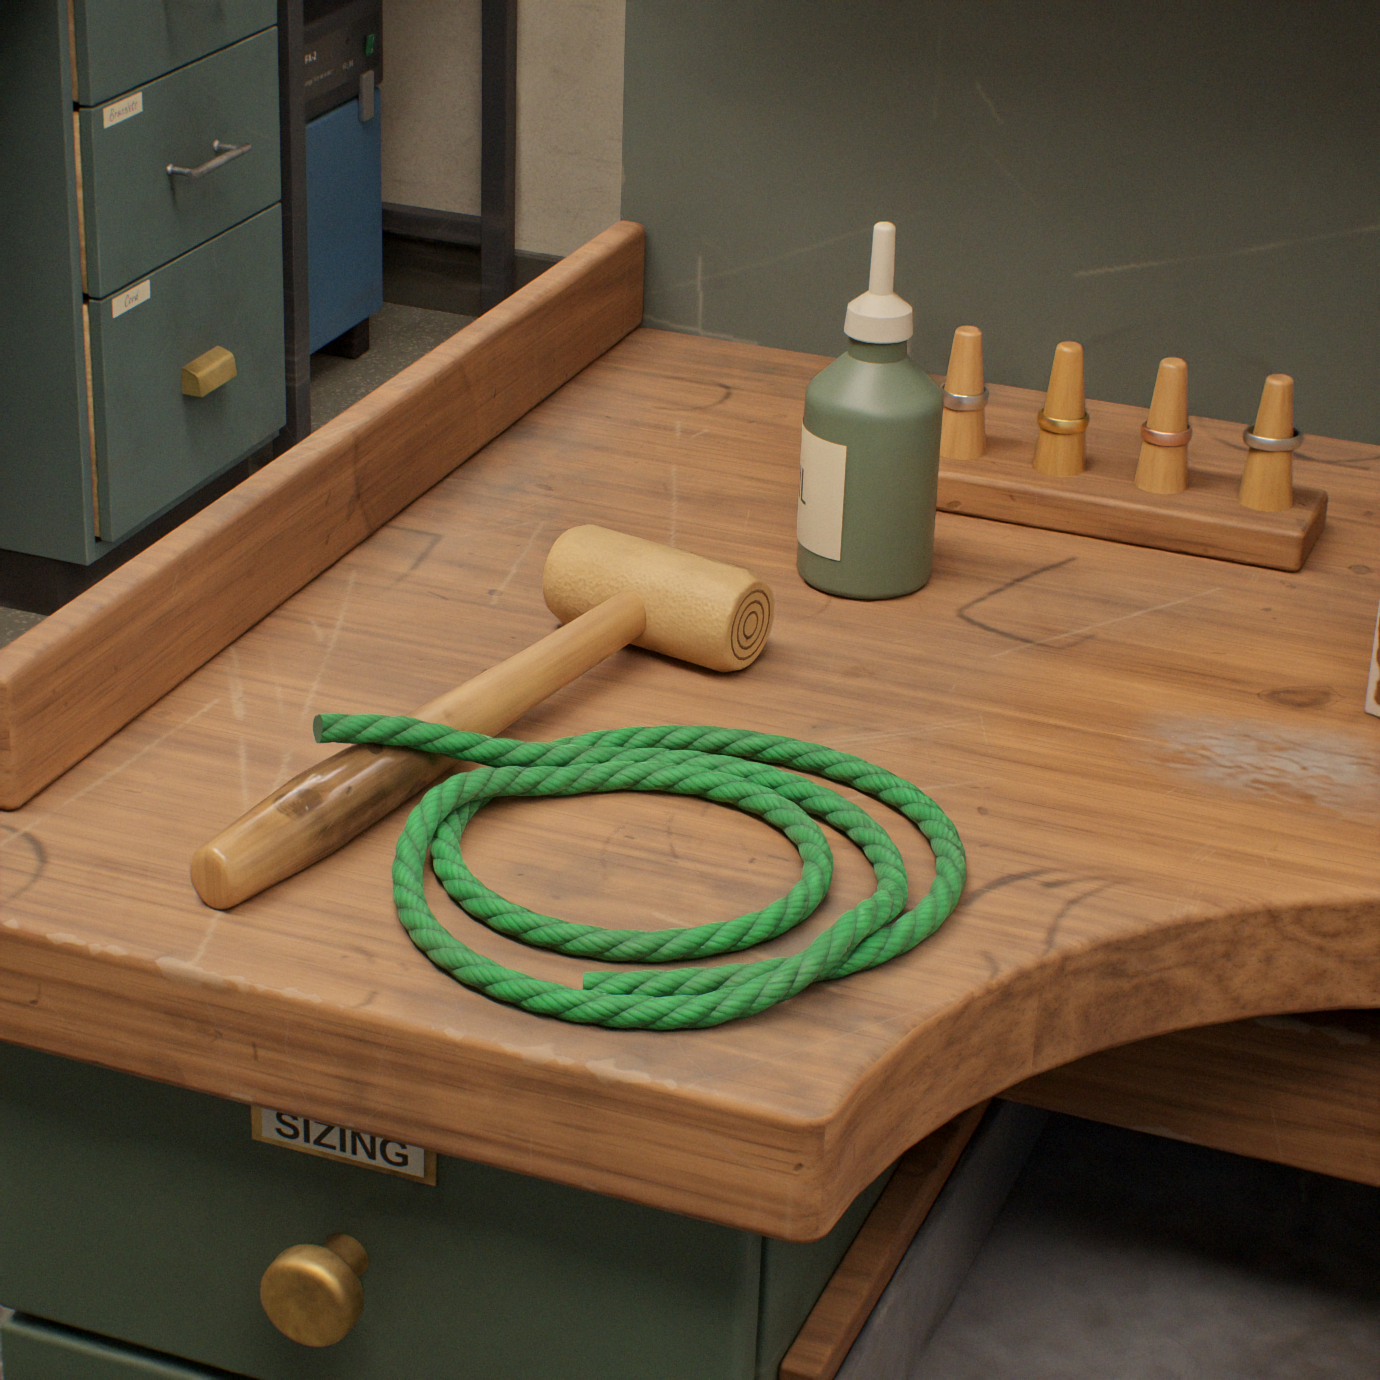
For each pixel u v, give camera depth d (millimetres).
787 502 1291
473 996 936
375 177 4106
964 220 1405
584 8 4137
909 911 990
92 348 3287
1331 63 1318
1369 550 1266
